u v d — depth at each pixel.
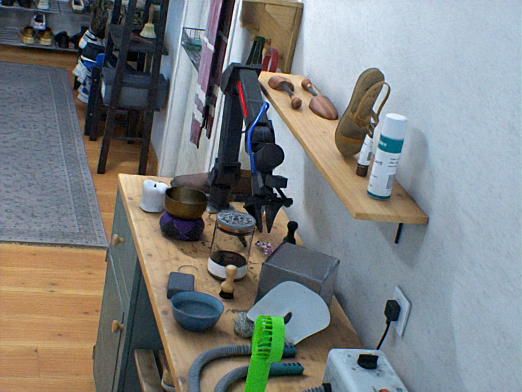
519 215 1.901
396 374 2.194
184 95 5.024
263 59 3.355
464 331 2.068
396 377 2.179
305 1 3.193
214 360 2.314
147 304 2.864
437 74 2.273
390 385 2.145
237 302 2.583
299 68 3.201
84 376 3.491
